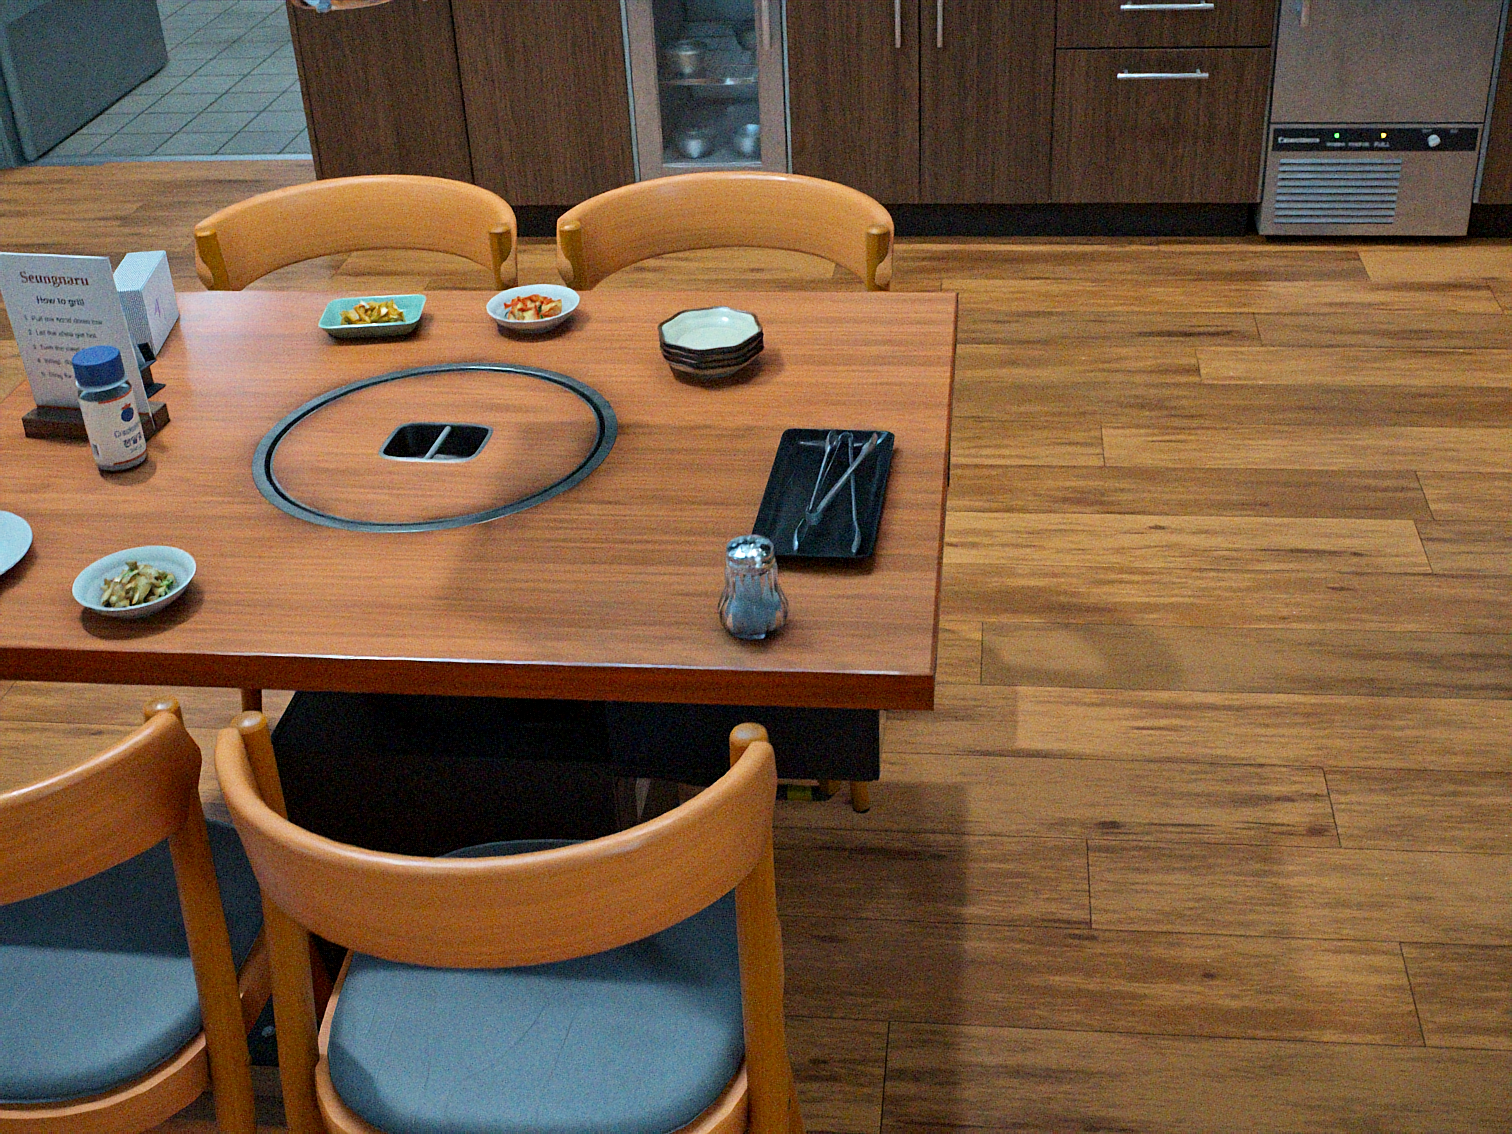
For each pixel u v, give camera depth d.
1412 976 2.245
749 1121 1.593
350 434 2.022
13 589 1.767
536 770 2.002
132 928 1.755
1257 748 2.653
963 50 4.115
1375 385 3.640
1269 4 3.980
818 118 4.238
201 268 2.521
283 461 1.974
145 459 1.992
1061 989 2.258
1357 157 4.147
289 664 1.648
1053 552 3.150
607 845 1.328
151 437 2.036
